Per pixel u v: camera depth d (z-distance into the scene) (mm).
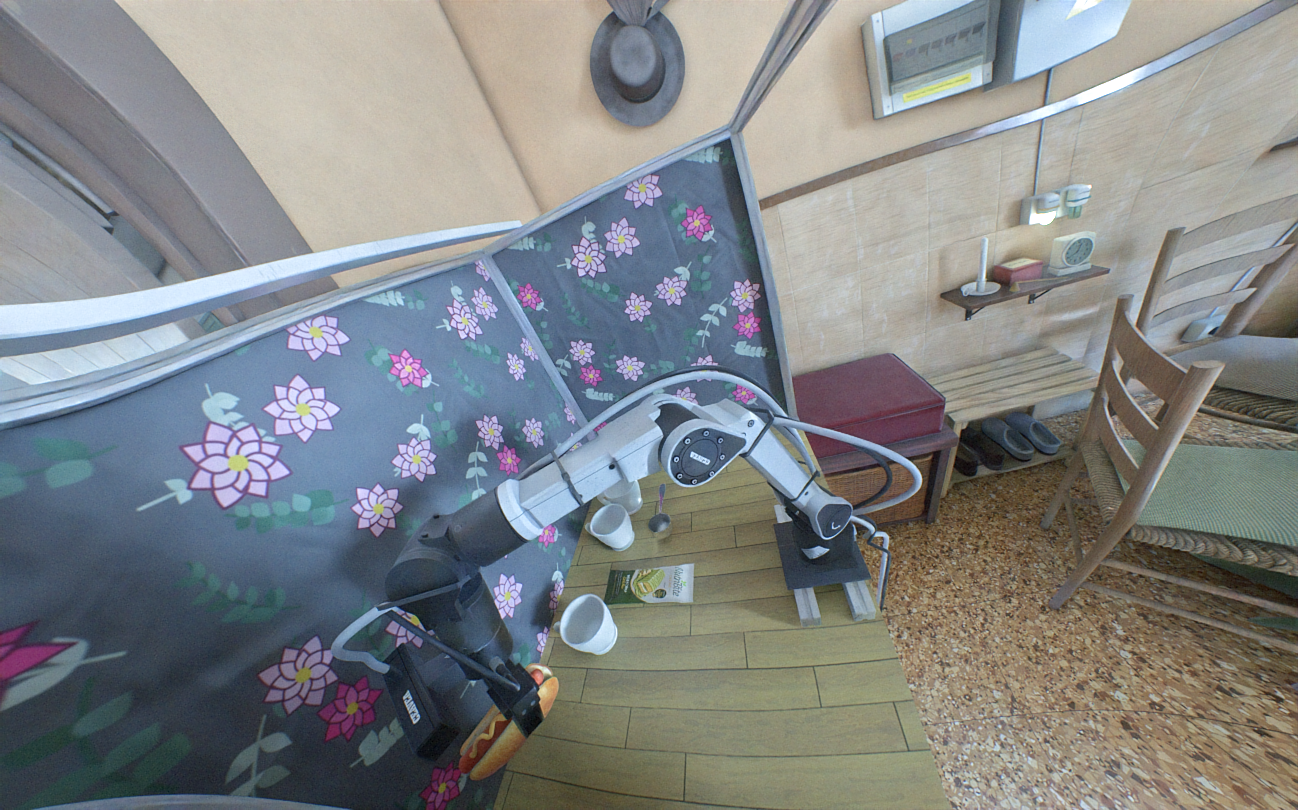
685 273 691
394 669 256
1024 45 608
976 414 1022
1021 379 1045
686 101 889
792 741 359
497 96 927
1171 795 514
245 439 281
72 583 172
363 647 331
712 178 582
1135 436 524
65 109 252
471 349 620
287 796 229
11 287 361
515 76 891
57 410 174
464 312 624
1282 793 496
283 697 251
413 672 261
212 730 205
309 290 392
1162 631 658
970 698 751
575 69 869
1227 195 763
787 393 808
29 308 133
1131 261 890
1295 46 629
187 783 189
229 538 252
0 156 266
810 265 1114
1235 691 569
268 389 309
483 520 252
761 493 704
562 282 734
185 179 279
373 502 390
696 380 841
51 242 299
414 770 330
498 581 543
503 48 848
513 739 312
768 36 767
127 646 183
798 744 354
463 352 599
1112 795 531
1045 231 904
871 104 819
